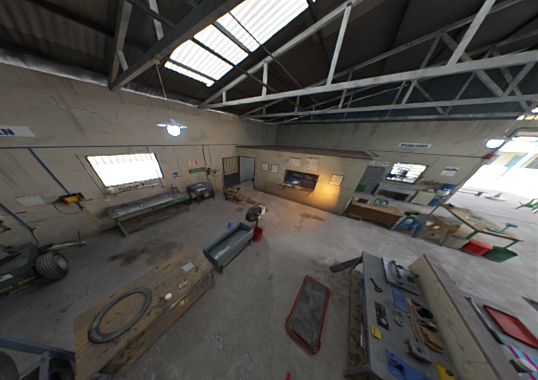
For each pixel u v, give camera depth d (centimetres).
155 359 142.9
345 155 372.9
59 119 223.6
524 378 102.9
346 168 369.3
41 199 236.3
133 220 345.2
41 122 212.0
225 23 175.7
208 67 251.8
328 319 181.2
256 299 200.2
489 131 408.0
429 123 467.2
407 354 112.2
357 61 295.1
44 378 96.9
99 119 257.2
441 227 308.1
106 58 201.4
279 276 235.3
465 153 449.4
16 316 170.9
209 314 181.0
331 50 248.4
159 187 387.7
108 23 155.3
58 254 225.5
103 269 234.0
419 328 128.5
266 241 314.3
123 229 297.4
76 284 209.4
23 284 192.3
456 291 134.3
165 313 168.5
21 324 164.1
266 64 240.1
